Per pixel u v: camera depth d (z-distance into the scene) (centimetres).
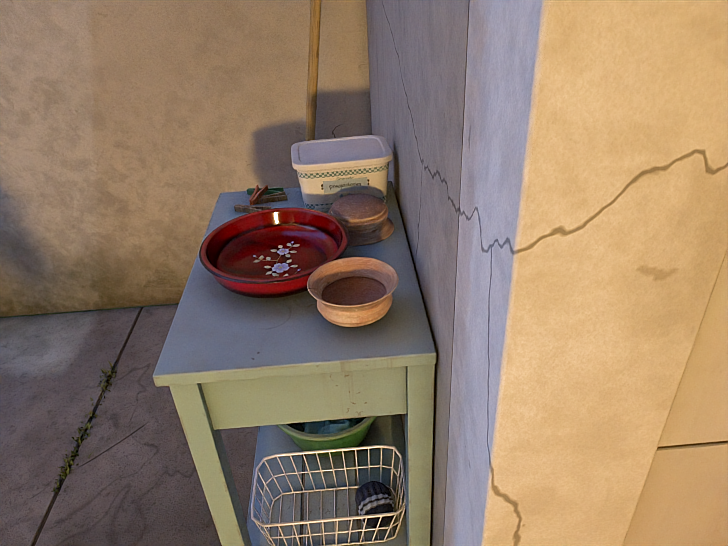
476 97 43.8
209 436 80.1
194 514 141.5
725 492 54.9
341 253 84.8
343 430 123.9
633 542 58.6
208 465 83.4
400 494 110.1
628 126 32.6
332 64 175.4
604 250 37.2
